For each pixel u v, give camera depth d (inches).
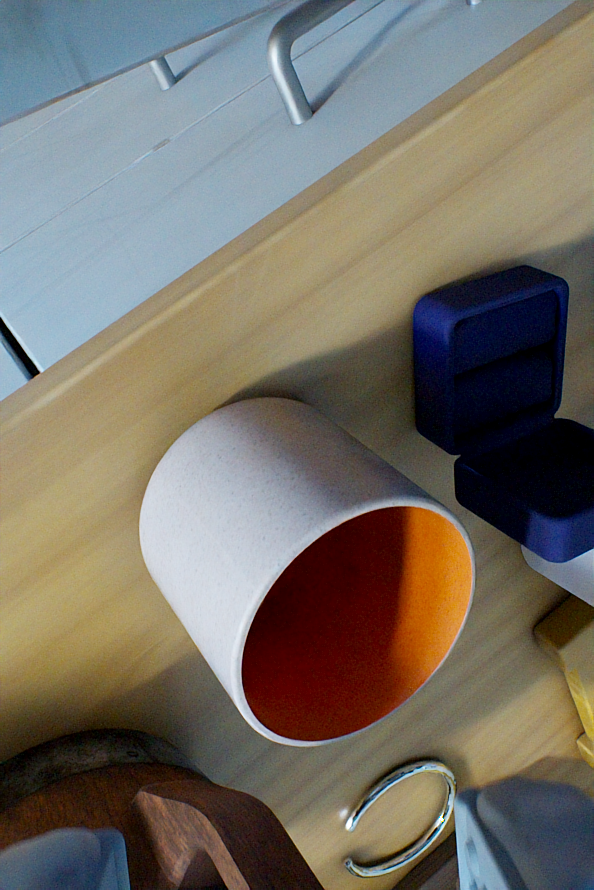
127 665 12.00
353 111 13.14
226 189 12.92
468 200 11.69
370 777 15.95
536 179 12.14
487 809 3.19
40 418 9.89
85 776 11.02
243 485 9.34
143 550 10.72
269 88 15.51
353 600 11.64
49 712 11.65
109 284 12.14
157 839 9.73
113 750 11.66
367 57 14.62
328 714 10.24
